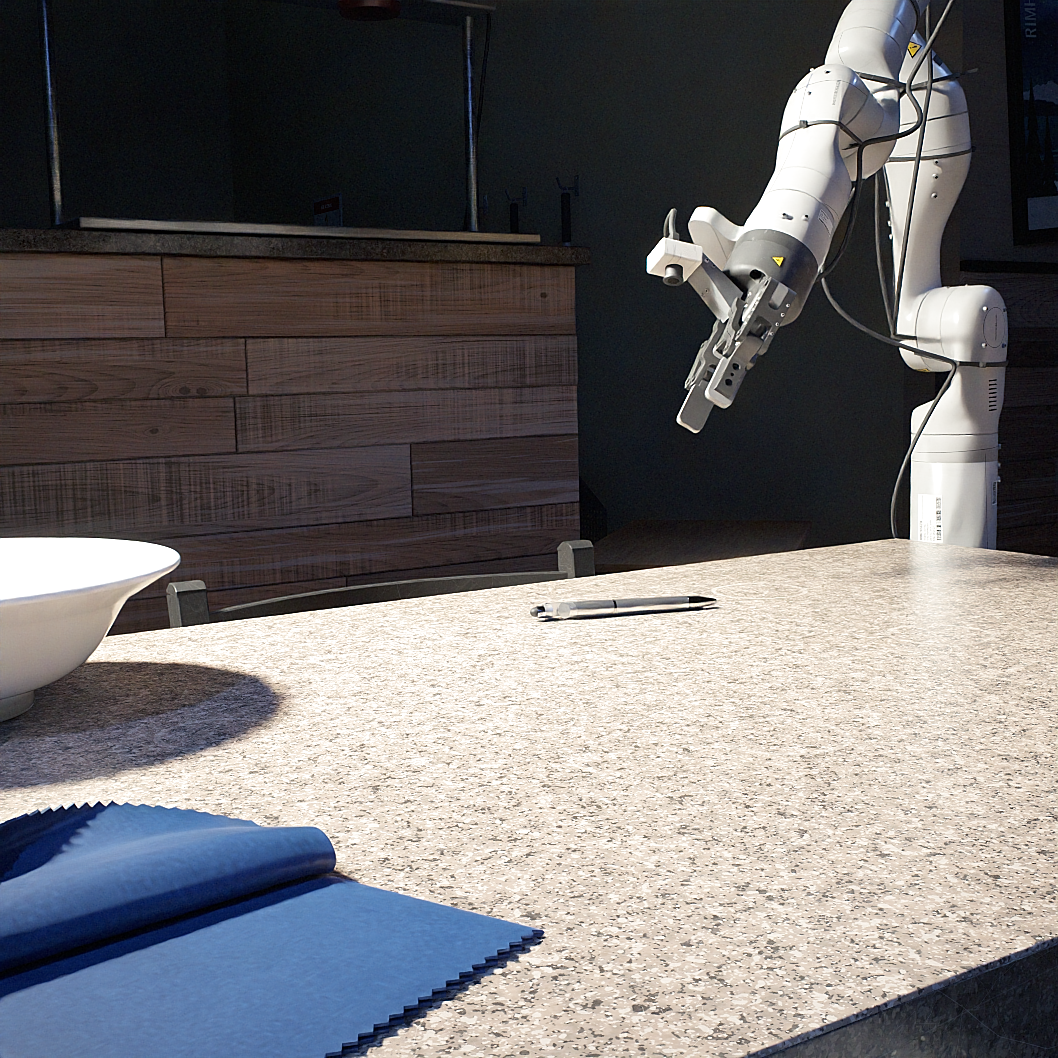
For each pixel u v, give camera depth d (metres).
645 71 3.746
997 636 0.937
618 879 0.511
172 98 6.085
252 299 2.071
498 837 0.560
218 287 2.040
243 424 2.080
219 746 0.706
